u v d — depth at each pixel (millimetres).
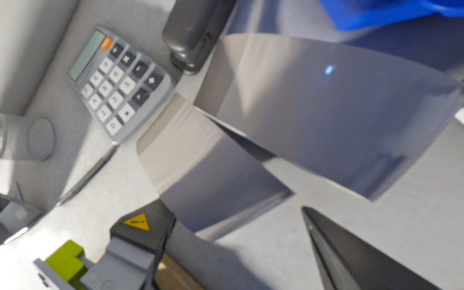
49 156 285
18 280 231
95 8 262
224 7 87
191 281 53
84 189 201
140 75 157
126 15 205
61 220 213
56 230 213
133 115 157
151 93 144
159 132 83
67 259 63
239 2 77
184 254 70
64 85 297
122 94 176
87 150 219
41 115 336
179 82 131
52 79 331
